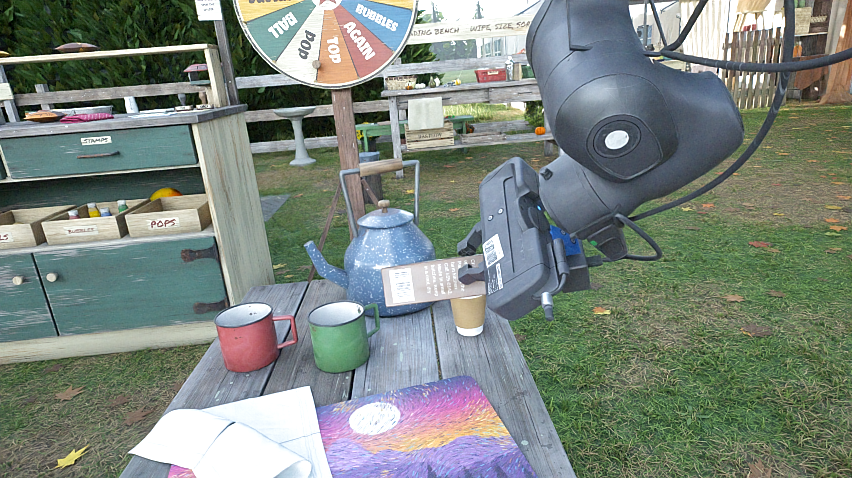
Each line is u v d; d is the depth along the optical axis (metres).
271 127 8.400
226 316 0.865
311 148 7.346
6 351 2.116
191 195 2.302
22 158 1.876
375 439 0.646
